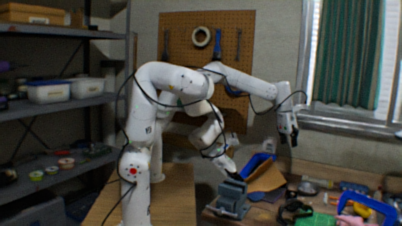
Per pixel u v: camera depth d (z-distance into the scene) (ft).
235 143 3.690
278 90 4.045
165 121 4.562
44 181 4.065
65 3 5.236
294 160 4.759
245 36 4.839
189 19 5.310
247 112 5.044
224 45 5.054
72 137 5.940
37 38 4.835
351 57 4.000
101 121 6.673
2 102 3.460
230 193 3.286
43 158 4.963
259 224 3.236
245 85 3.918
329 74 3.825
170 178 4.571
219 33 4.987
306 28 4.486
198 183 5.883
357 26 3.838
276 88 3.903
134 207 2.814
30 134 4.997
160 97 4.161
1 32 4.167
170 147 6.087
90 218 3.235
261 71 4.876
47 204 4.358
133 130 2.674
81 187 6.332
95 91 4.982
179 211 3.580
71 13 4.412
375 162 4.163
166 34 5.540
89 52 5.908
